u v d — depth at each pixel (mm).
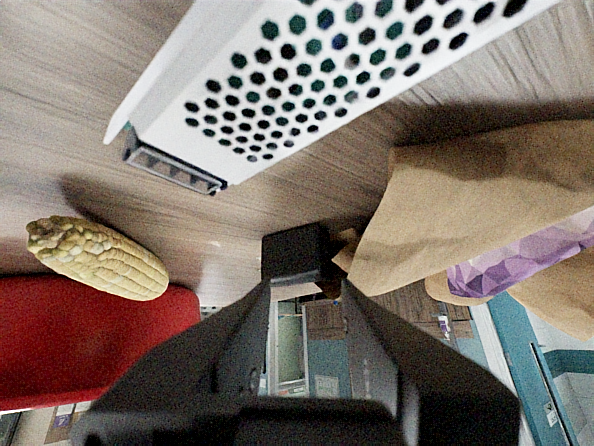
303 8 57
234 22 60
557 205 121
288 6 56
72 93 98
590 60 95
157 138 91
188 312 424
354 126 119
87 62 87
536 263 179
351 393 3180
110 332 318
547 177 115
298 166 146
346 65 82
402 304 2930
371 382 80
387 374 66
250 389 92
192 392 53
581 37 87
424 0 57
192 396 51
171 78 75
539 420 2125
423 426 53
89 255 168
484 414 52
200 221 209
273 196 176
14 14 74
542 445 1998
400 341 71
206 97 77
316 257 206
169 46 77
